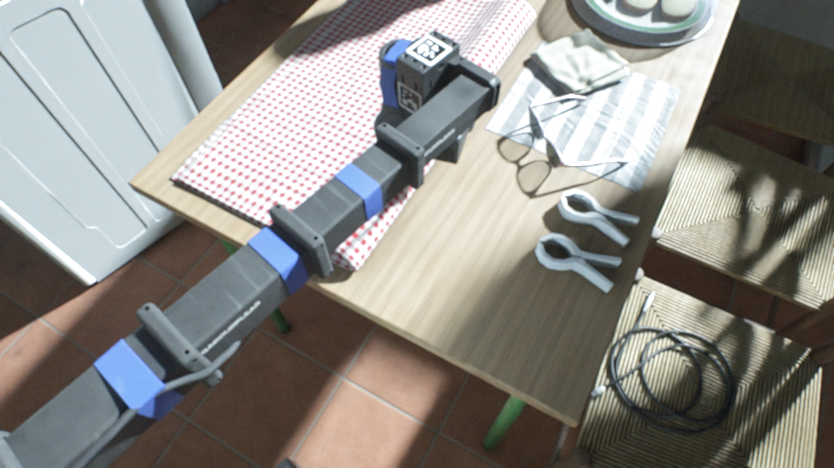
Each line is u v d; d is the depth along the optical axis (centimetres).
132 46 120.8
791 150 185.6
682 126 92.4
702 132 130.4
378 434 135.9
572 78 96.8
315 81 96.8
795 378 98.4
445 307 74.5
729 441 92.8
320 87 96.0
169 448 134.0
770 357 100.6
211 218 82.3
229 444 134.6
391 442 134.9
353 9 107.5
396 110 53.3
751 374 98.9
